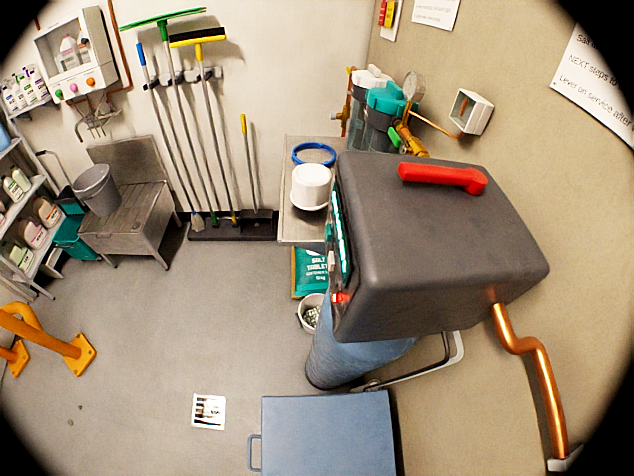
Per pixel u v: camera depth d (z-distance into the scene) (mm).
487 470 250
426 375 537
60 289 1374
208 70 965
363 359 426
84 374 1044
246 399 1103
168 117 1156
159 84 980
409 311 229
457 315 260
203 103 1120
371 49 882
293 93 1116
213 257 1646
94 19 597
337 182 295
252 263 1630
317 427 553
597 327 150
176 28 787
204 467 853
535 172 251
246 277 1562
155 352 1209
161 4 680
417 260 196
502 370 295
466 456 315
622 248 128
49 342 861
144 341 1241
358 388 991
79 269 1502
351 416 573
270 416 568
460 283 189
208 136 1285
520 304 282
